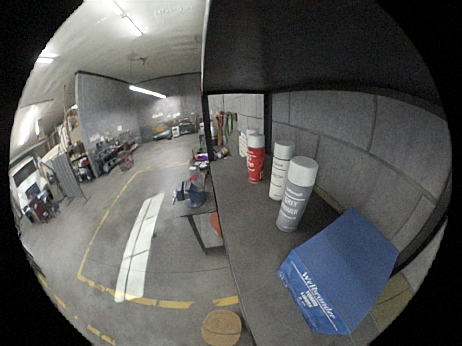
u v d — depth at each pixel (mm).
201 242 1270
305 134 456
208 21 52
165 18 1389
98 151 3703
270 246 268
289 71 237
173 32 2214
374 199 185
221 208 406
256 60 189
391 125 112
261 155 467
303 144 481
